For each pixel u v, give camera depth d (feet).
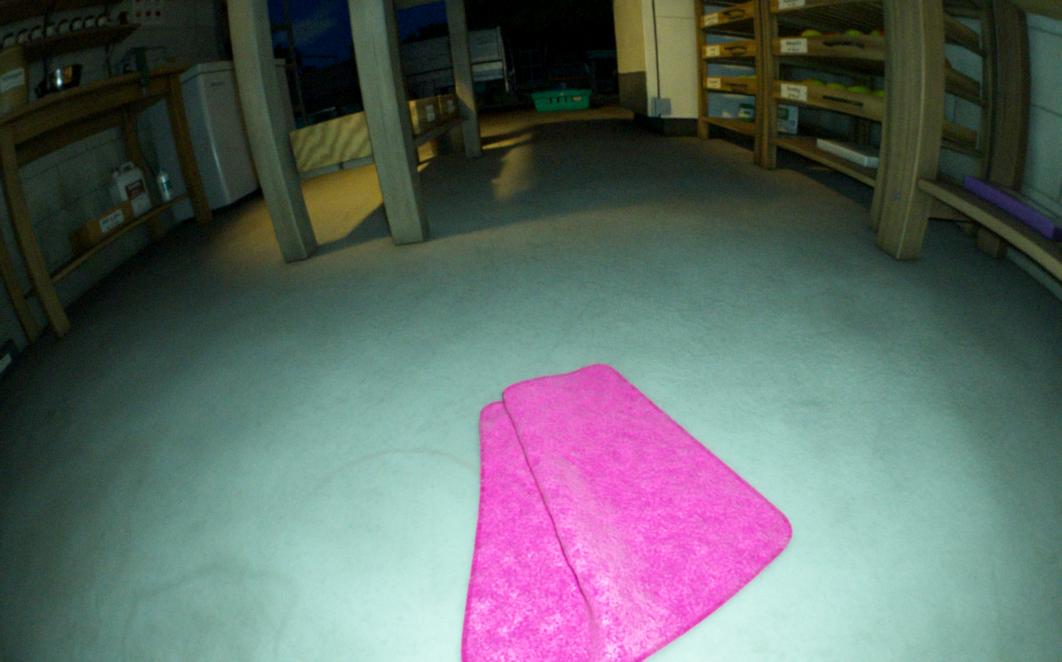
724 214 2.817
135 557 0.767
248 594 0.771
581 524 0.907
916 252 1.989
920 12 1.150
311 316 2.074
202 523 0.950
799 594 0.698
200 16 5.380
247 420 1.386
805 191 3.332
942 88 1.372
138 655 0.473
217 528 0.944
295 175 2.672
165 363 1.803
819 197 3.171
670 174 3.916
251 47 1.953
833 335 1.500
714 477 1.030
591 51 19.681
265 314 2.167
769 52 3.345
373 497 1.088
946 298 1.610
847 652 0.526
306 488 1.111
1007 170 1.596
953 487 0.763
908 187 1.794
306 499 1.074
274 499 1.067
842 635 0.568
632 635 0.669
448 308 1.990
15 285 2.156
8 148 1.249
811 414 1.170
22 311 2.306
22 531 0.584
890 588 0.613
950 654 0.368
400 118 2.375
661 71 5.561
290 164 2.594
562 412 1.285
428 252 2.648
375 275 2.433
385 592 0.831
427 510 1.048
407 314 1.981
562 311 1.868
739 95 5.680
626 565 0.834
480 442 1.231
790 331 1.563
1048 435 0.684
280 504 1.052
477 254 2.526
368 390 1.511
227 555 0.867
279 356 1.765
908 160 1.735
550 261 2.334
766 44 3.337
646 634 0.679
